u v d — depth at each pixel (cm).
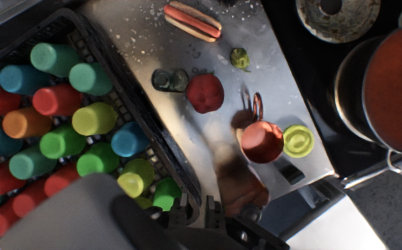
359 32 67.1
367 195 165.7
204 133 69.2
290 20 67.2
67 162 69.5
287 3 66.8
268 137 69.2
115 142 59.4
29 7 55.9
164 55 67.1
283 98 68.3
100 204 8.4
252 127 68.9
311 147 68.8
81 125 59.1
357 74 59.2
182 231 15.8
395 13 67.0
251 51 67.0
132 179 60.3
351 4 70.5
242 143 69.4
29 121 60.2
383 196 165.8
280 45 68.8
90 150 63.0
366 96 58.0
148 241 9.2
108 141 69.4
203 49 67.0
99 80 59.9
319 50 68.0
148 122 62.1
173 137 69.3
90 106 61.3
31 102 67.5
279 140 63.8
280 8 66.9
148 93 68.1
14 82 58.0
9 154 67.8
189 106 68.5
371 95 57.9
